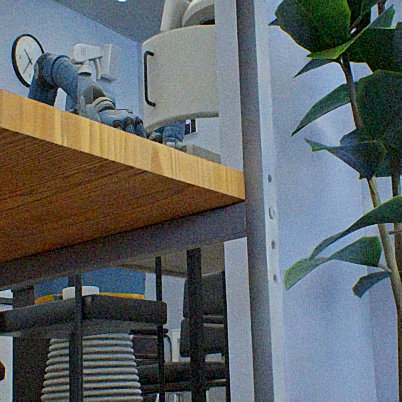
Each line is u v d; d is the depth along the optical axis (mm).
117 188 686
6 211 738
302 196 1613
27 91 6309
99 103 2528
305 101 1674
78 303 1840
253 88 756
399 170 1491
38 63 2912
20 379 3845
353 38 1280
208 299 5036
